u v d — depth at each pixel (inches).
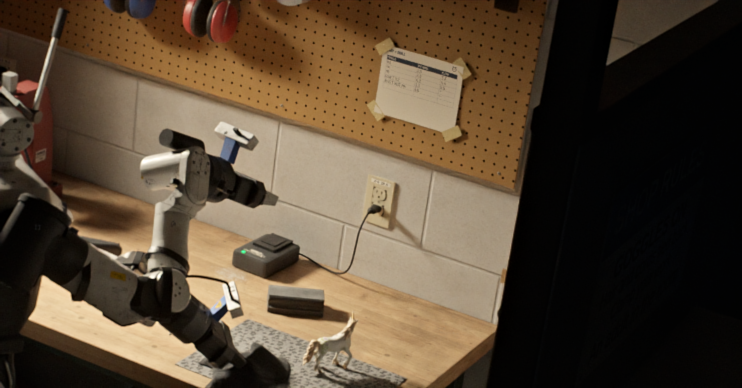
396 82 150.03
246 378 135.99
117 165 169.05
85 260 114.18
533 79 143.90
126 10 158.22
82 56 167.34
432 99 148.78
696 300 101.85
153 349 140.32
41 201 111.99
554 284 75.69
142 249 157.99
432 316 153.00
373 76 151.07
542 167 74.21
